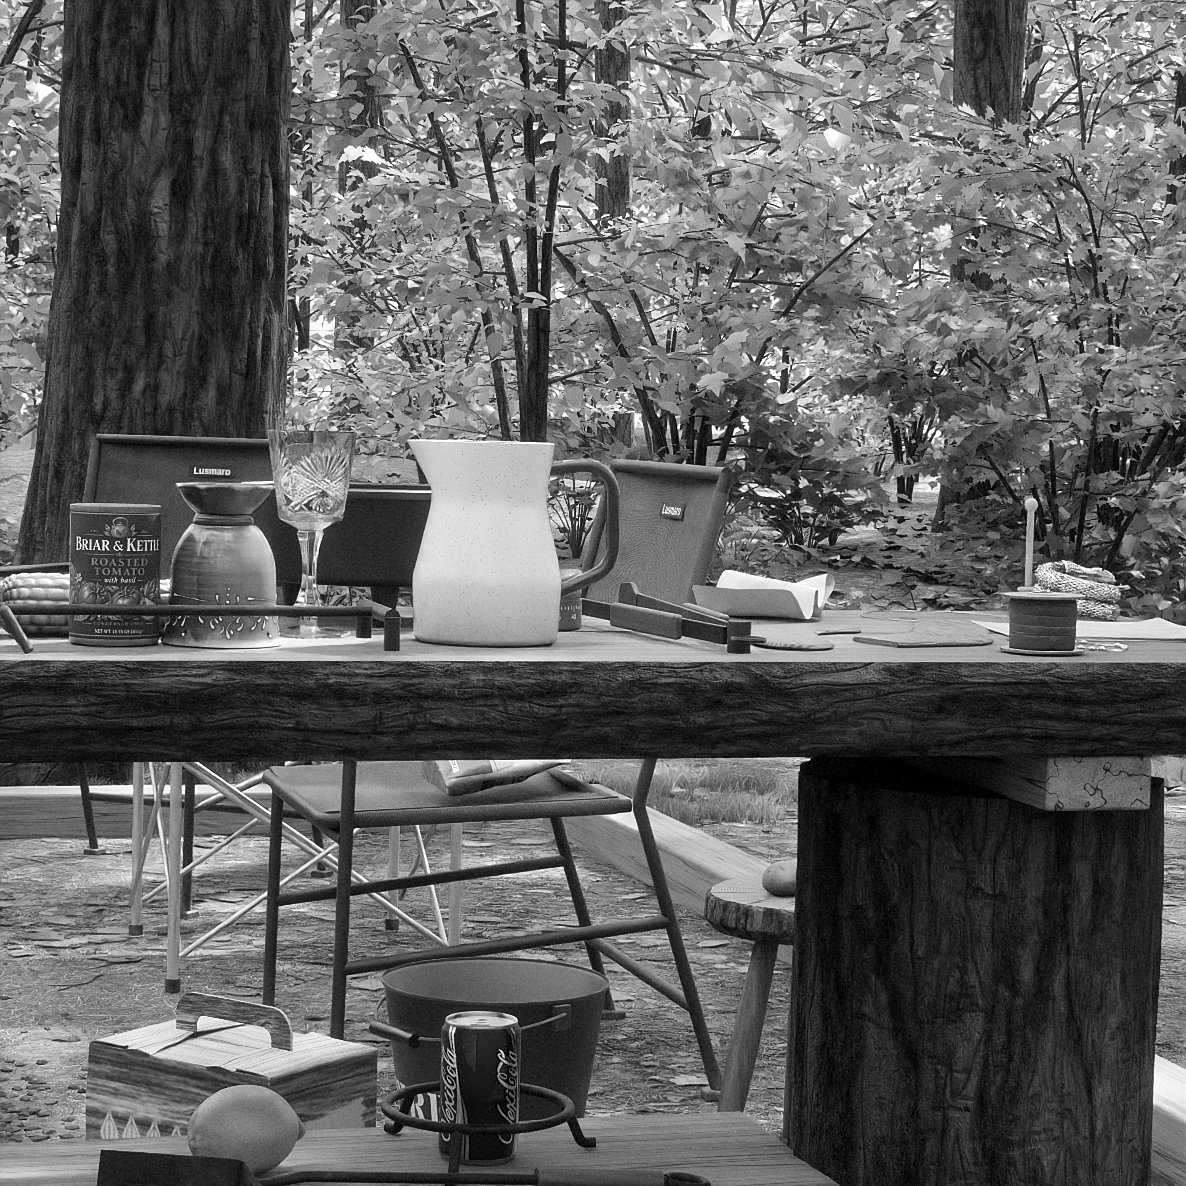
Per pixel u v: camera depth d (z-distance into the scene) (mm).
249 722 2007
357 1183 2314
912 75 42685
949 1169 2312
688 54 37351
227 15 6905
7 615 1991
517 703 2055
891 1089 2333
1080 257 12463
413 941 5131
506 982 3673
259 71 6992
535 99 10323
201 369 6952
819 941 2388
